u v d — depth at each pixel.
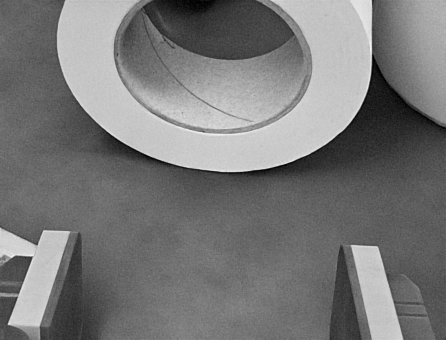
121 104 0.379
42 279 0.169
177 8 0.463
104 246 0.380
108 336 0.357
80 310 0.194
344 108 0.363
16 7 0.464
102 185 0.398
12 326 0.154
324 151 0.409
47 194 0.395
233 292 0.368
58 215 0.389
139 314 0.363
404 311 0.170
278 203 0.393
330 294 0.367
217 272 0.373
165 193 0.396
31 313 0.160
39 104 0.425
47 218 0.388
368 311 0.162
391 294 0.175
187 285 0.370
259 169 0.397
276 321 0.361
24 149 0.410
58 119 0.420
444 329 0.359
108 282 0.371
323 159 0.406
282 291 0.368
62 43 0.358
